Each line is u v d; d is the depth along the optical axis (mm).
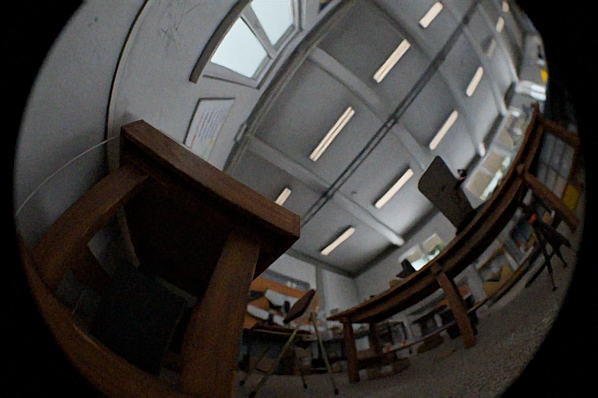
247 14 576
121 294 191
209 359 173
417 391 156
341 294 4079
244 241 483
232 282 356
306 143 2914
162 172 434
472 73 1674
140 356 112
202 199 487
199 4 252
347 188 3394
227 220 497
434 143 2716
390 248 4421
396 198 3525
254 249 484
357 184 3342
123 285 212
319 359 1822
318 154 2925
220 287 325
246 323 2158
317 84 2363
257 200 520
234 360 200
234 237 470
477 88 1835
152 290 271
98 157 272
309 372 1530
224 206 532
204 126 1129
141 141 335
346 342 1001
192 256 743
